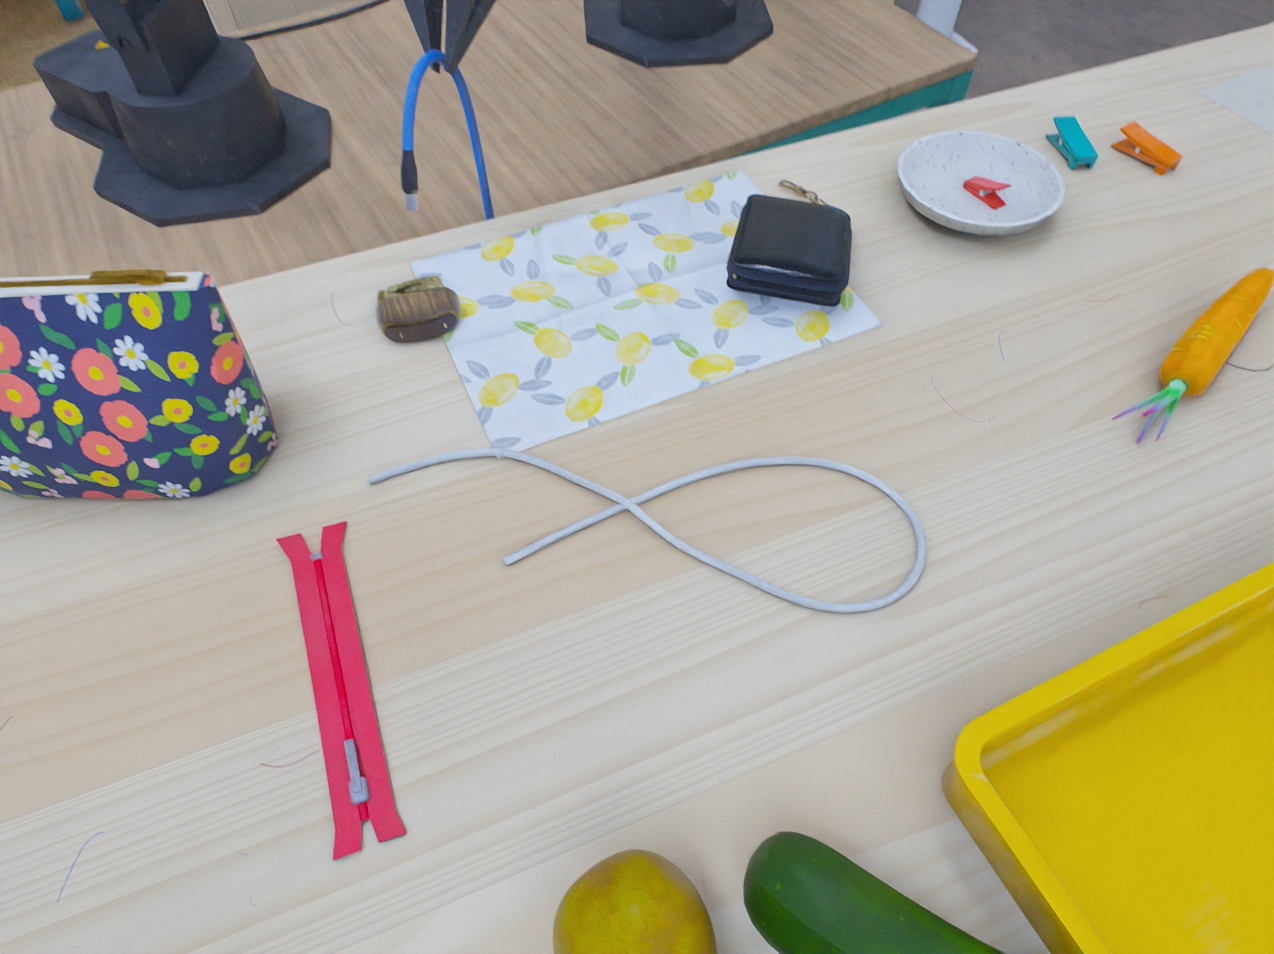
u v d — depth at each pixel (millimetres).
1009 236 619
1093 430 507
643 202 645
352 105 816
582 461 496
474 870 362
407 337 550
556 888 358
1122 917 346
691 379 533
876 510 473
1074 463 492
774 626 431
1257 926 344
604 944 292
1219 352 508
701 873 361
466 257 607
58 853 368
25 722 403
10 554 460
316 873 362
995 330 560
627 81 839
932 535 463
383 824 371
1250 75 752
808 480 486
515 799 380
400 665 419
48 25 2504
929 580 446
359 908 354
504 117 801
